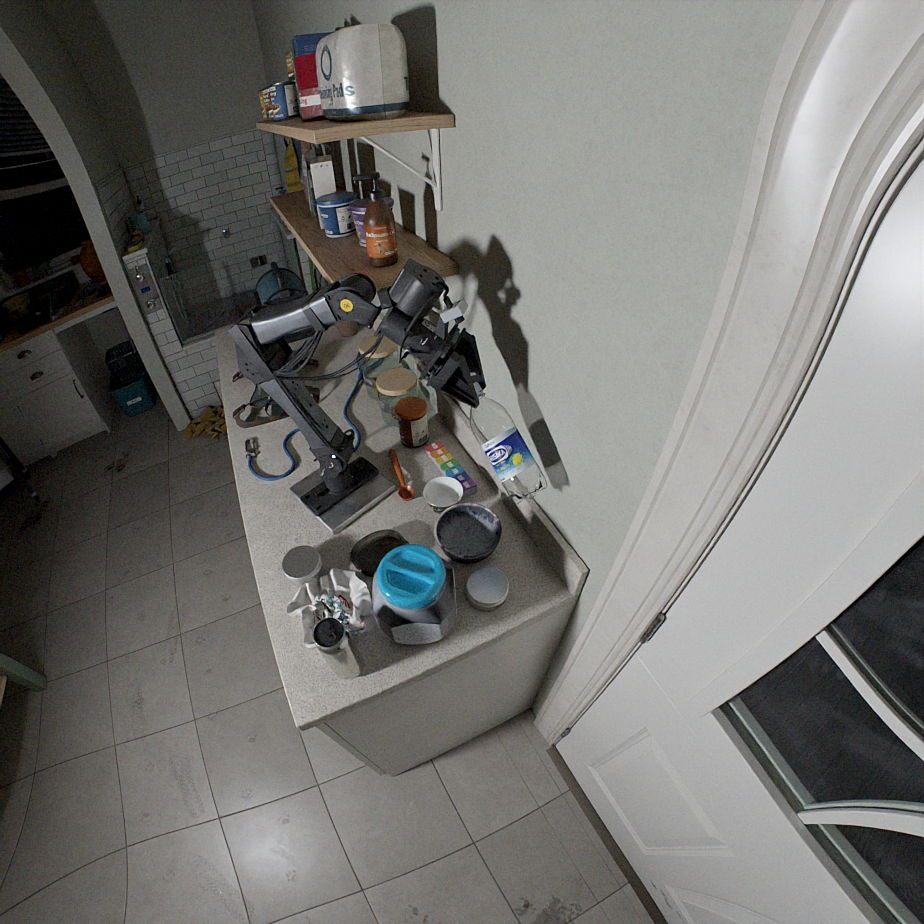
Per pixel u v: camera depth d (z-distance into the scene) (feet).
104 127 6.088
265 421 4.157
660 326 1.562
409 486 3.517
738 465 1.409
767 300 1.073
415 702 2.937
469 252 2.669
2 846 3.647
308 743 4.795
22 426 7.443
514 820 4.197
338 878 3.730
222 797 4.255
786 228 0.917
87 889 3.418
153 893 3.421
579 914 3.405
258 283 5.178
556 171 1.700
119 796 4.063
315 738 4.841
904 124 0.620
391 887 3.689
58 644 5.392
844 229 0.784
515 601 2.889
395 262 2.861
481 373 2.568
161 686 5.152
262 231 9.399
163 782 4.277
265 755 4.664
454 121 2.193
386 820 4.215
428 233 3.099
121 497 7.481
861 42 0.626
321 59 1.972
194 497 7.458
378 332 2.381
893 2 0.593
